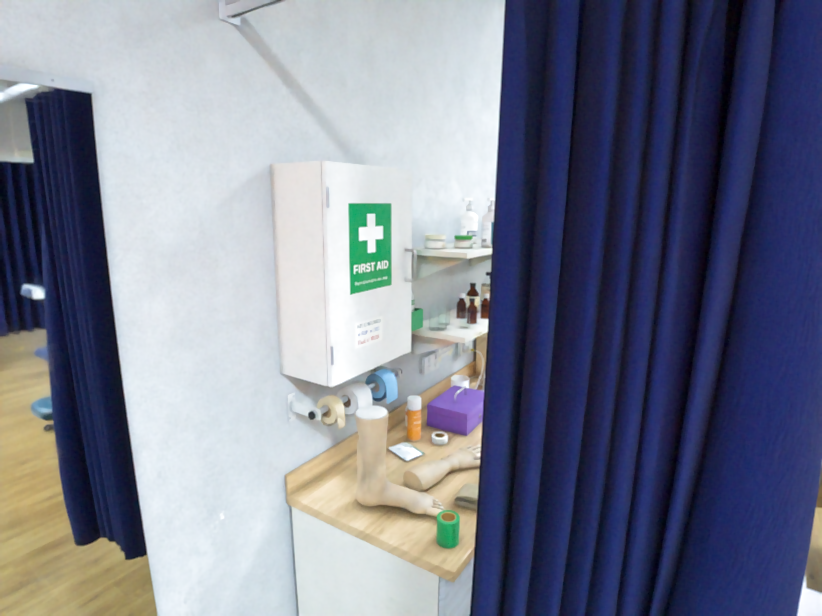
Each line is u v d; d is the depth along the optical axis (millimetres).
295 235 1293
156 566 1144
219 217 1192
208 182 1155
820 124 569
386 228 1443
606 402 723
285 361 1400
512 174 749
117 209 984
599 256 709
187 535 1210
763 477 619
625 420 704
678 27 600
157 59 1013
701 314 638
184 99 1077
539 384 779
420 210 1972
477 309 2216
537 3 758
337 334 1310
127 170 991
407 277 1571
